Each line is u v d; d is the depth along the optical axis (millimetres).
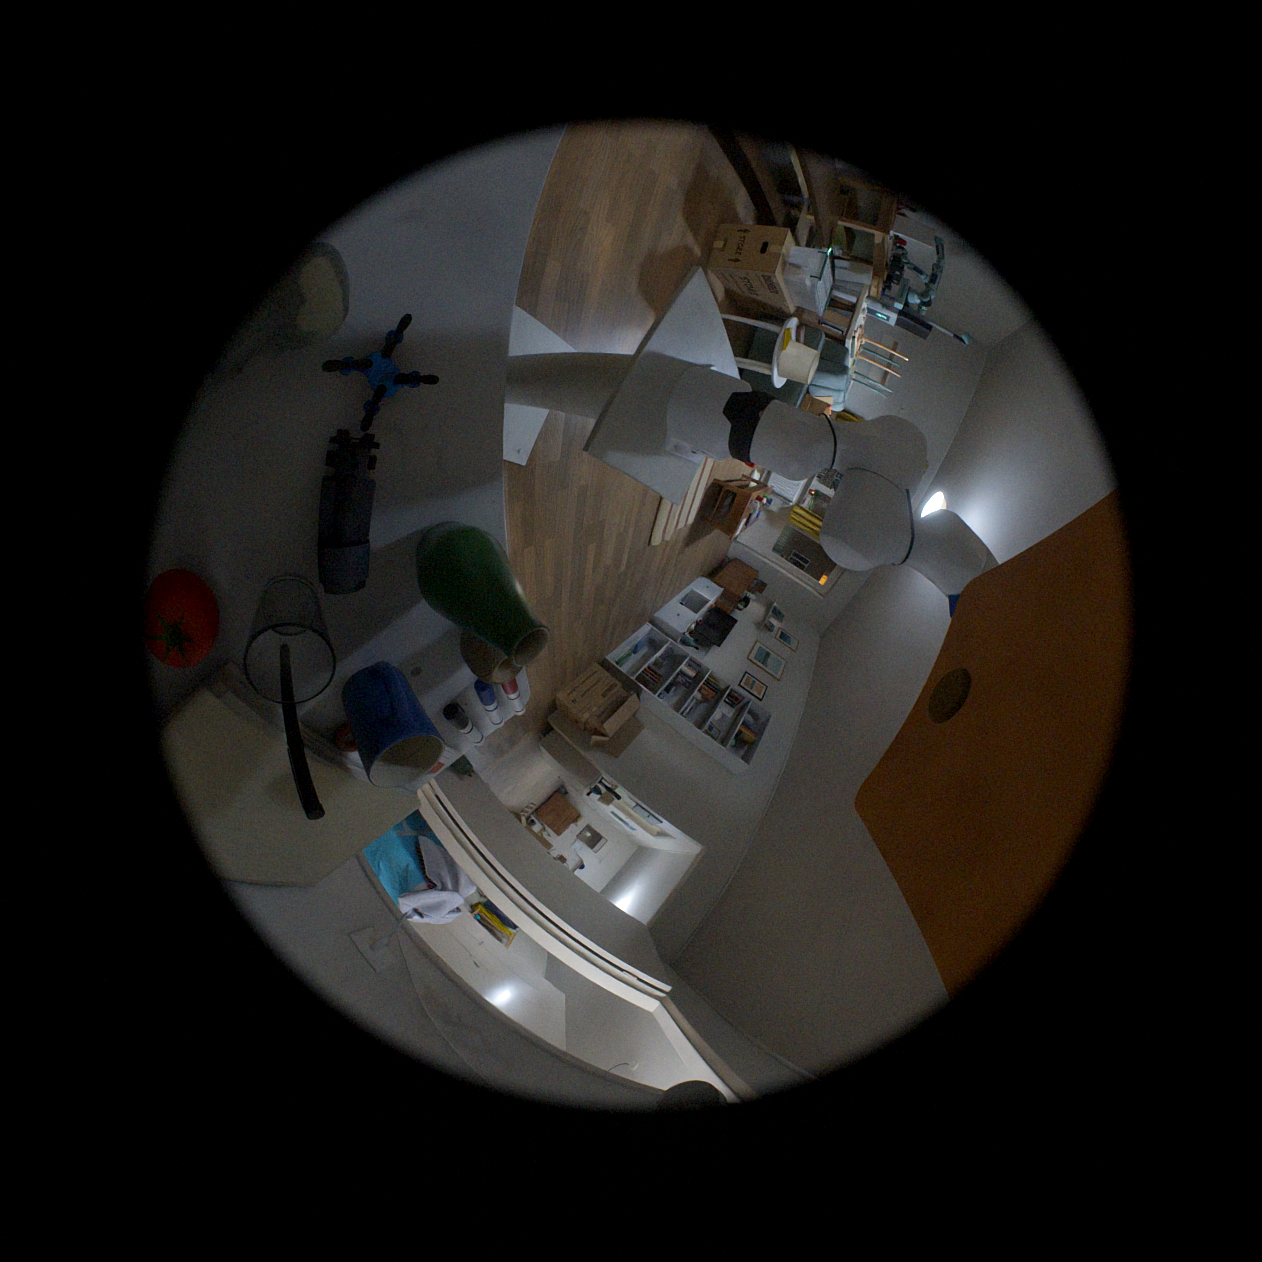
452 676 294
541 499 1110
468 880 983
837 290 992
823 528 321
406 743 204
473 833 1051
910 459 211
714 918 1412
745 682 3521
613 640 2905
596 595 2044
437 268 53
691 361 312
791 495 3874
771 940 831
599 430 290
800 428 275
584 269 469
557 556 1434
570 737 2564
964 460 1494
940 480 2052
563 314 579
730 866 1869
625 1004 837
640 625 3365
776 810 2155
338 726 167
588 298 577
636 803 2861
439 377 113
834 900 779
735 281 759
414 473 144
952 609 243
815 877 1053
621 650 3124
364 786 184
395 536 158
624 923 1212
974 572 198
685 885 1711
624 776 2399
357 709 150
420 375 95
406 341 78
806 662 4088
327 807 137
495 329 115
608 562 1905
